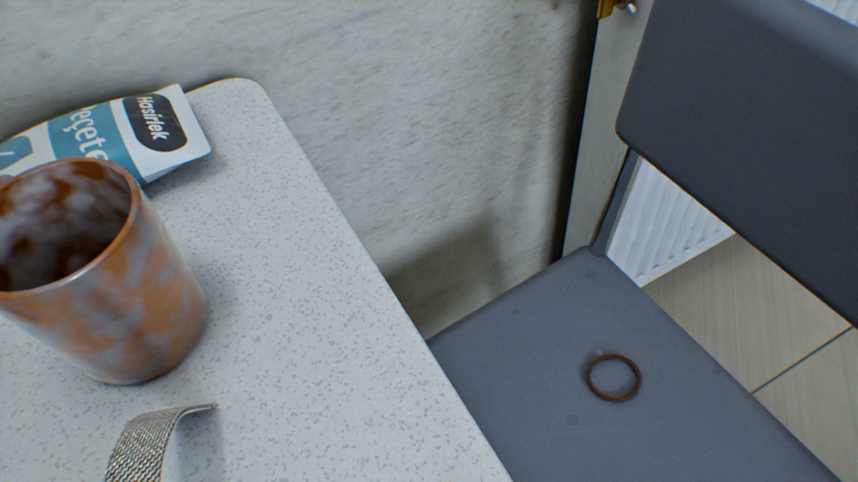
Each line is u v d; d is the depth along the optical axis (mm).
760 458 534
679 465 535
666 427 556
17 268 298
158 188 411
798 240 426
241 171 415
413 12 550
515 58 656
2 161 383
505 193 823
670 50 455
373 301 346
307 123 576
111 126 390
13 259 296
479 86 658
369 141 632
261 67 512
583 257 674
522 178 819
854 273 401
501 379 595
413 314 923
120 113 400
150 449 249
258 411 311
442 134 681
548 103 737
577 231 886
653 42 465
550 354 607
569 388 585
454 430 298
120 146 383
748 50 402
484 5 585
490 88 668
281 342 334
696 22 427
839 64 358
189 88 493
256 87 469
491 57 637
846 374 1074
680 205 899
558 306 639
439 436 297
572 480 534
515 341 618
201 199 402
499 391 588
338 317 341
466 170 746
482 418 573
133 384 325
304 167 413
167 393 320
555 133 786
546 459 546
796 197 415
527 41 647
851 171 376
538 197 872
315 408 310
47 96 443
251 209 394
